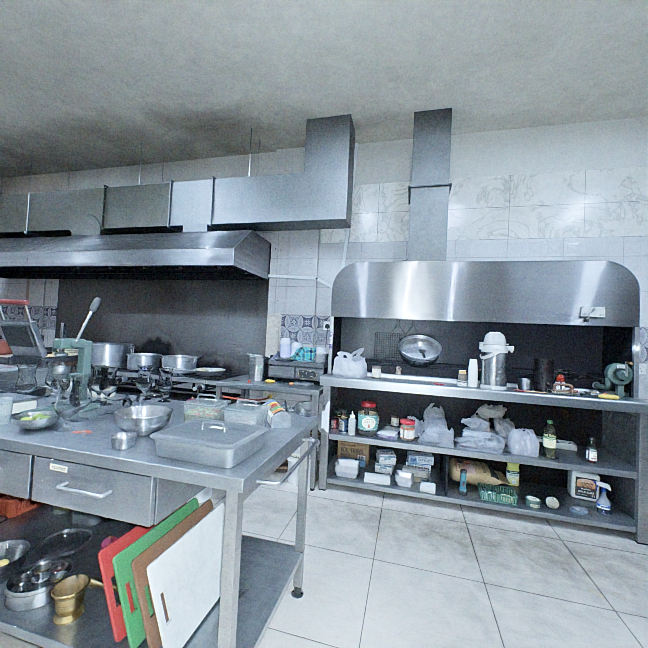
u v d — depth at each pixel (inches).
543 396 92.88
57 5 81.95
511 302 101.99
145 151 148.39
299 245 137.30
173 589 44.80
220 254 113.17
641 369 107.07
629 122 111.56
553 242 115.75
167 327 153.15
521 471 114.20
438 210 110.54
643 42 84.09
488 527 91.66
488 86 101.01
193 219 130.67
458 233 123.47
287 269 138.19
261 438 46.56
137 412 54.14
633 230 109.94
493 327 118.76
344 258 133.34
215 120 123.95
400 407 124.98
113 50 94.58
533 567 76.07
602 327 110.57
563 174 115.68
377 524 90.44
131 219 138.09
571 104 106.79
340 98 109.23
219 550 54.98
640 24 79.48
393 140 130.96
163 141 139.69
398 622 59.53
